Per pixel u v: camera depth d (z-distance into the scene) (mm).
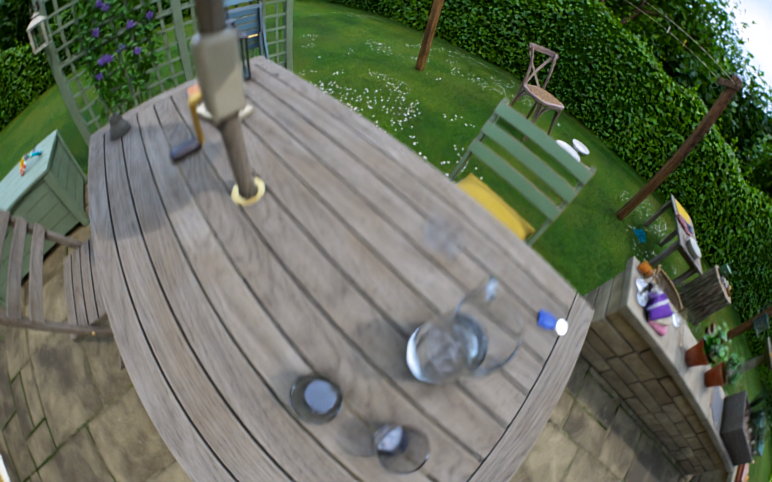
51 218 788
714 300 1291
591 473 832
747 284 1627
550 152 807
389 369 414
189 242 462
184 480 603
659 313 778
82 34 574
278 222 528
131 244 425
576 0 2315
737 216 1621
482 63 3610
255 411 335
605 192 2267
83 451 431
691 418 656
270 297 443
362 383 395
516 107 2838
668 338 795
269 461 295
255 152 627
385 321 459
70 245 574
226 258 463
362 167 658
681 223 1499
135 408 701
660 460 805
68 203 869
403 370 417
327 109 779
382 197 615
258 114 719
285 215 540
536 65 3287
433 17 2268
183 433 278
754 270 1477
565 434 979
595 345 1123
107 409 632
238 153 446
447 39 3923
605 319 1009
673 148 2265
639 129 2535
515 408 400
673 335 810
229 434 303
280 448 311
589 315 537
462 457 344
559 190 817
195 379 335
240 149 443
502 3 2955
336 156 665
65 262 559
